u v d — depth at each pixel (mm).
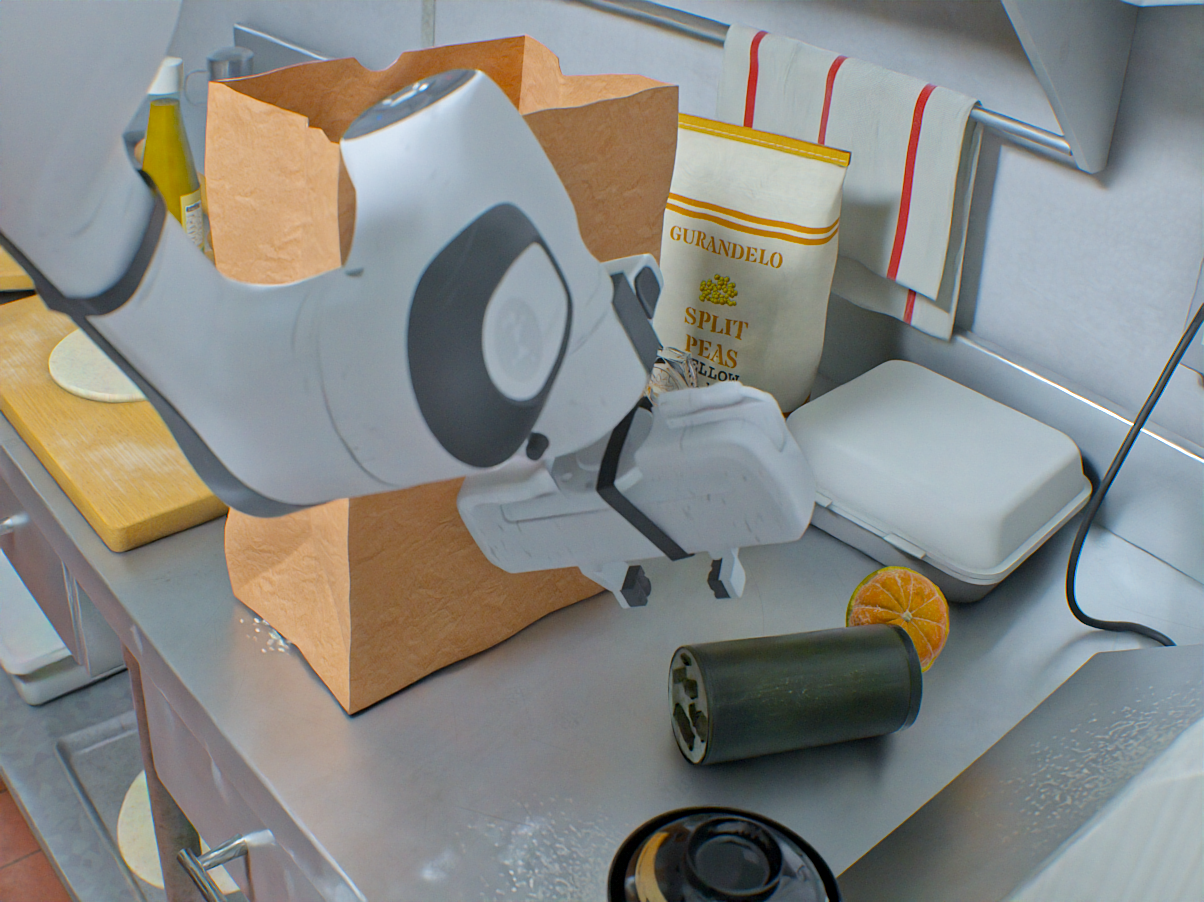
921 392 1073
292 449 532
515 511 707
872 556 994
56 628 1109
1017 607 957
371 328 495
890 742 821
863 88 1087
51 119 369
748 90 1193
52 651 1760
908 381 1089
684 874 608
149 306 505
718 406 618
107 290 482
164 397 540
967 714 848
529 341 520
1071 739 762
